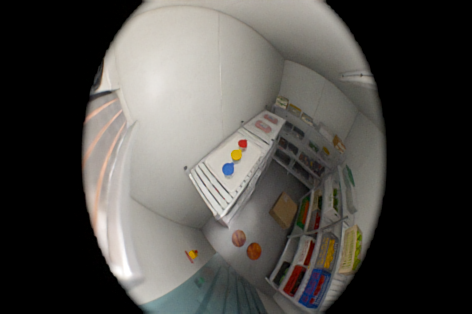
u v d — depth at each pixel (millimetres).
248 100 936
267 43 639
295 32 239
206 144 732
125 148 99
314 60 481
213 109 624
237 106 835
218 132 791
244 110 967
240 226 1558
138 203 316
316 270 264
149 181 387
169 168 508
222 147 823
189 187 766
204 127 635
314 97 1157
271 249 1231
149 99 243
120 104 104
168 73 262
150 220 362
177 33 167
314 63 560
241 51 508
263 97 1210
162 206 540
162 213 557
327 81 745
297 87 1357
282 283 501
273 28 320
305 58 609
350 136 633
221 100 644
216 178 647
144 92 205
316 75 884
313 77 960
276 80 1335
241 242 1357
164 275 157
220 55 420
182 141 525
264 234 1435
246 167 703
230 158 755
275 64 1023
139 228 214
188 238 769
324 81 802
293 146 1949
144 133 283
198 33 238
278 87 1591
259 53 657
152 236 287
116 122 84
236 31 363
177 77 312
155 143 362
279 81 1490
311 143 1518
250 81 796
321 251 382
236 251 1259
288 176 2233
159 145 389
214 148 845
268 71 968
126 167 85
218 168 693
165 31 117
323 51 206
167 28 113
